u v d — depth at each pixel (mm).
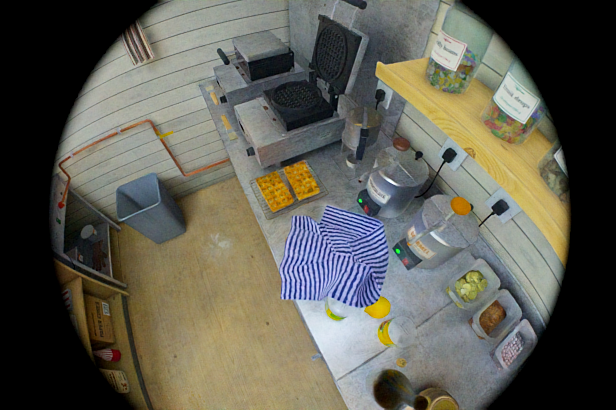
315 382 1299
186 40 1085
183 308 1498
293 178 888
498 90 368
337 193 896
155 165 1589
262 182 869
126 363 1213
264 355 1371
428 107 447
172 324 1442
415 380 581
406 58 691
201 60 1208
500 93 362
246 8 1096
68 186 1213
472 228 594
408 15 603
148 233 1566
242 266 1658
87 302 1177
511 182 351
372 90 908
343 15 846
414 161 713
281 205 821
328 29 773
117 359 1198
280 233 806
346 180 929
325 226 752
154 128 1337
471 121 429
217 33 1134
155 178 1565
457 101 463
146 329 1414
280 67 1062
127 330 1357
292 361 1357
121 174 1493
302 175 901
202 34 1101
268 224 823
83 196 1437
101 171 1389
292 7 1146
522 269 611
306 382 1298
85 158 1255
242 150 1008
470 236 582
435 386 571
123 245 1718
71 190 1282
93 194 1476
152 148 1476
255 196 866
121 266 1629
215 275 1621
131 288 1549
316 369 1336
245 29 1185
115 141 1298
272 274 1632
